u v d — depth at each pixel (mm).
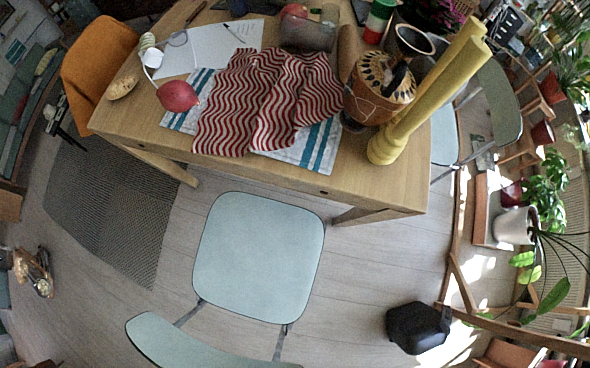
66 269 959
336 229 1086
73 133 1226
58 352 698
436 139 714
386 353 913
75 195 1096
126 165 1153
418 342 679
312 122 378
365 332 951
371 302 993
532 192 711
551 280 651
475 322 615
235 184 1137
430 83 231
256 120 359
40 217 1039
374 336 943
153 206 1094
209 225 628
